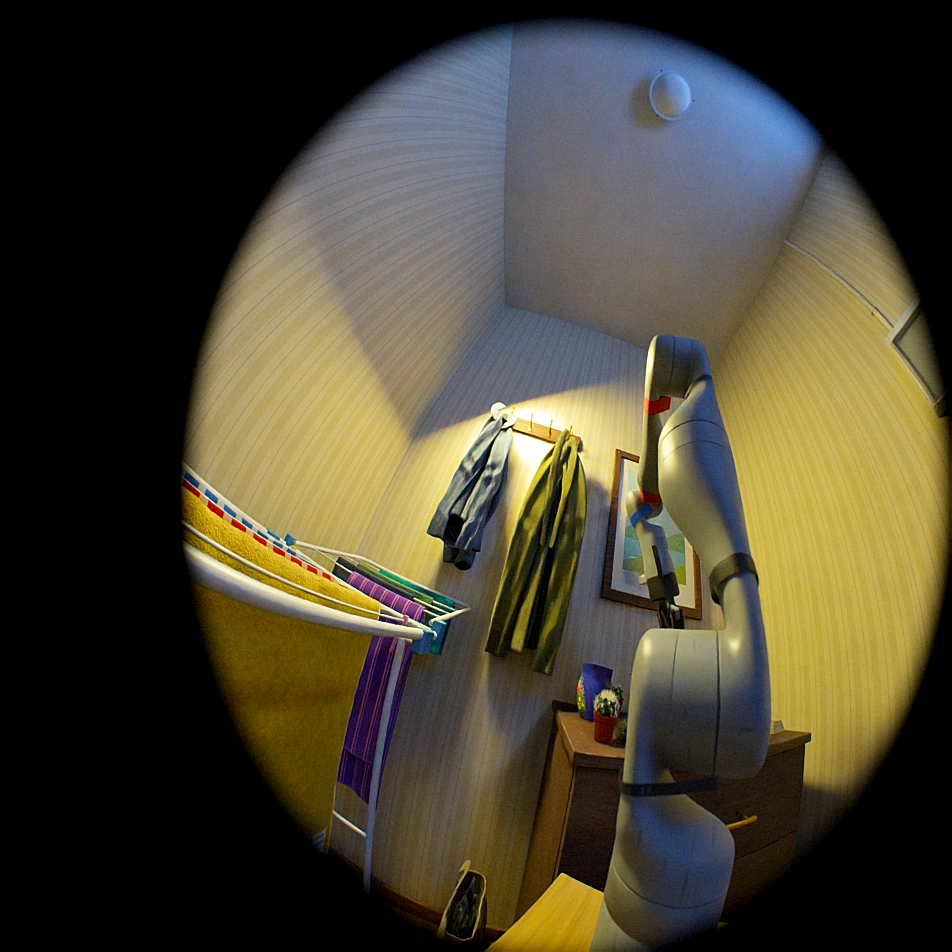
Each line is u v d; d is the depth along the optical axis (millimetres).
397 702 403
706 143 664
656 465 485
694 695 118
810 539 681
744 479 1144
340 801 358
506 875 388
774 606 785
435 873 343
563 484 820
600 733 383
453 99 423
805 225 673
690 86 468
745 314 1258
